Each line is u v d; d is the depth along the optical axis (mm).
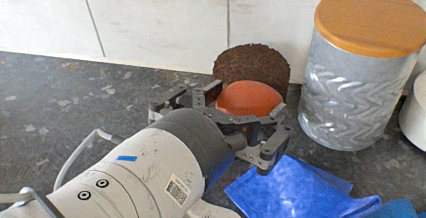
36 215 204
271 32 512
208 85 424
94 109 544
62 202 217
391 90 402
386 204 398
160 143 274
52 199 220
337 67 391
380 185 439
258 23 506
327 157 469
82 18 566
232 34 528
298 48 522
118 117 531
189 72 591
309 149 479
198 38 546
